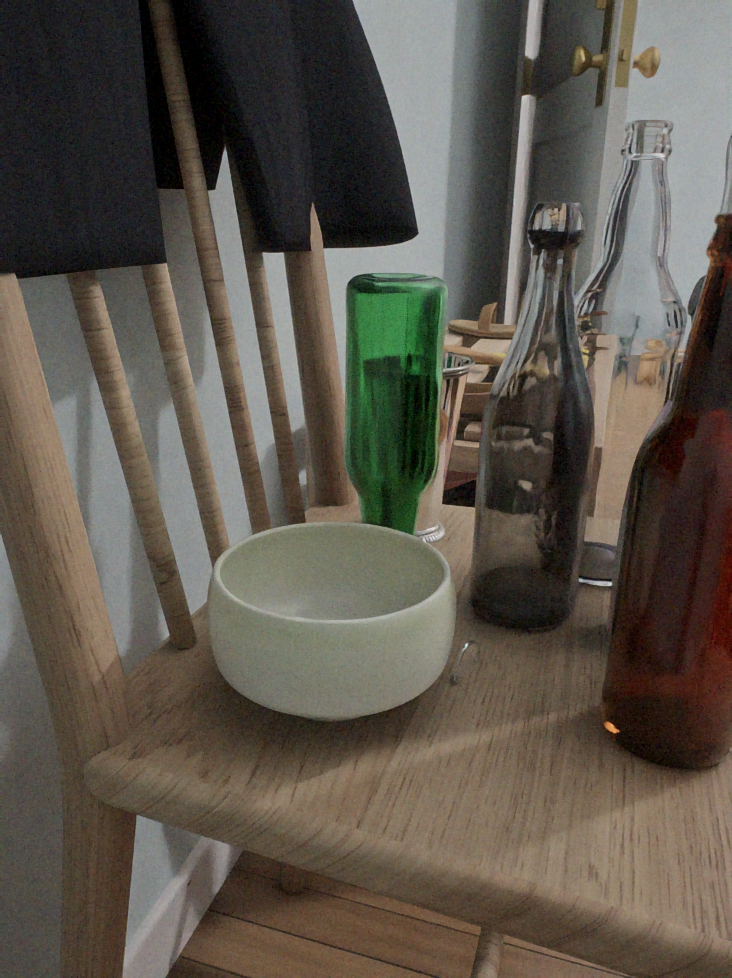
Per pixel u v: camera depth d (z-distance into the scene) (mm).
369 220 621
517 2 2002
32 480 320
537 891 290
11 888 530
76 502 339
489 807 329
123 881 393
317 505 655
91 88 352
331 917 813
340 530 435
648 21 3261
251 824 326
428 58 1269
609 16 1440
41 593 333
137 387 600
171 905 739
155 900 727
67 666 343
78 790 363
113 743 360
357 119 601
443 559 390
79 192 346
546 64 2029
